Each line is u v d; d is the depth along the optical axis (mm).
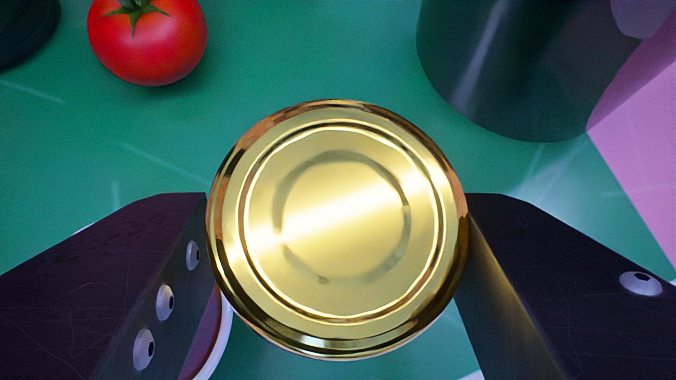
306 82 285
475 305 103
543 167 270
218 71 286
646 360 67
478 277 101
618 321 74
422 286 100
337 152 107
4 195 261
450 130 276
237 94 282
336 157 107
